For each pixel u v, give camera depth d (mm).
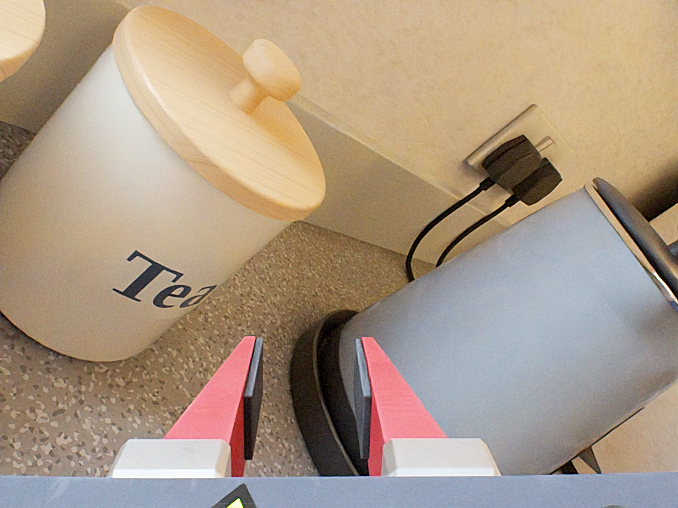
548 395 322
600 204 329
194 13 351
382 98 489
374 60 449
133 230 232
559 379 319
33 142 254
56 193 235
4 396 238
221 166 216
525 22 489
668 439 623
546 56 541
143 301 256
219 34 371
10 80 312
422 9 428
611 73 616
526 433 332
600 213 327
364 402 146
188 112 220
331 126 458
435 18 441
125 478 94
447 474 106
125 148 221
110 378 284
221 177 219
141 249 237
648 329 304
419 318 361
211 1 349
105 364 286
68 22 301
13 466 224
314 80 438
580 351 313
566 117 652
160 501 90
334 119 470
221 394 138
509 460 340
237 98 253
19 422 236
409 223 652
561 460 352
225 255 252
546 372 319
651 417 636
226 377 147
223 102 246
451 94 526
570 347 314
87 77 238
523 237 350
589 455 573
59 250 240
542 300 323
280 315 428
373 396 142
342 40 419
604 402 325
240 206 231
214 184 220
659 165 902
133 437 274
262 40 246
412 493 93
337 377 377
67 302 251
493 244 366
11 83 314
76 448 249
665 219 882
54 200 236
